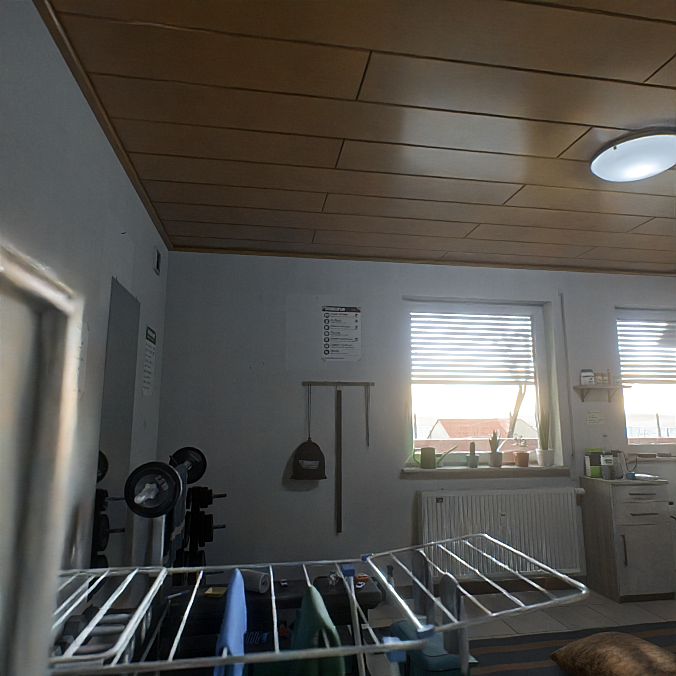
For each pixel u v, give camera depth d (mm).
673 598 3507
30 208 1476
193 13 1526
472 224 3210
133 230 2653
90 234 1994
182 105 1978
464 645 1086
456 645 1090
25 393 359
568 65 1754
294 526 3485
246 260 3736
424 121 2087
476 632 2983
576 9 1515
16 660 348
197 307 3619
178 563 2658
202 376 3546
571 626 3067
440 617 3205
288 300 3739
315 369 3689
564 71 1784
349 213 3034
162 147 2287
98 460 2152
